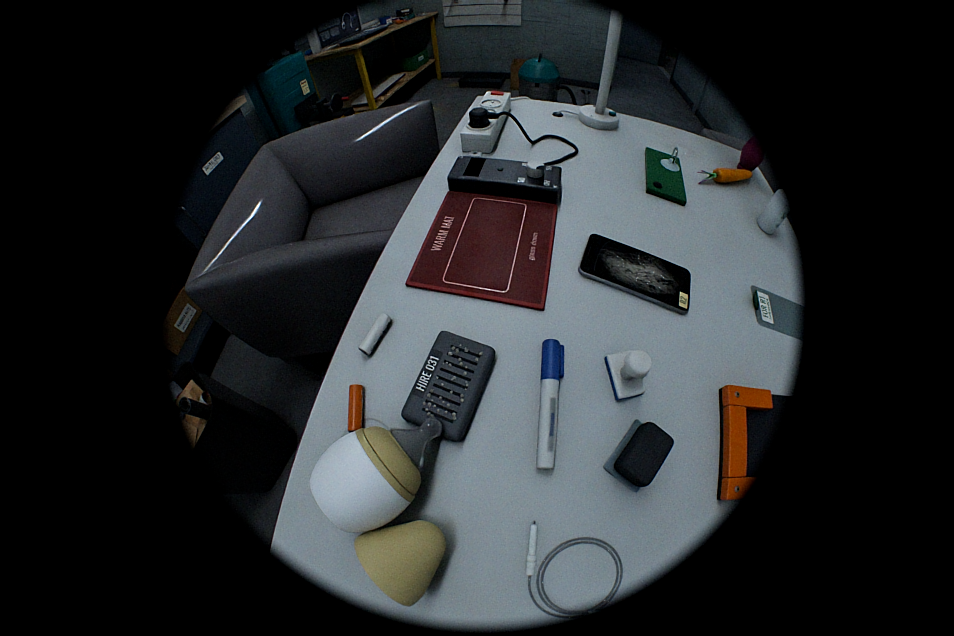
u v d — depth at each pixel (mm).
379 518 182
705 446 241
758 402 237
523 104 613
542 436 251
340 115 1541
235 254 635
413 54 2512
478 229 394
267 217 737
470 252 374
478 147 490
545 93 2016
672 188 426
